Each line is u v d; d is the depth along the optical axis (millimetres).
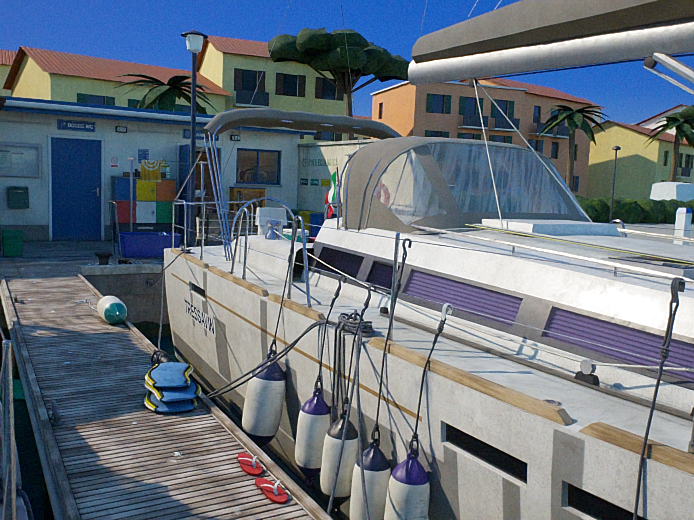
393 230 4944
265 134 14929
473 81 5596
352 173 5442
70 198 13022
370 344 3655
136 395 4190
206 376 6966
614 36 4314
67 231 13068
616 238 4612
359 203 5303
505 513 2801
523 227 4545
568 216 5447
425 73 6103
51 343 5352
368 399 3692
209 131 7435
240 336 5595
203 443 3484
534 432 2603
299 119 8050
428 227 4615
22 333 5650
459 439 3035
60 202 12938
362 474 3019
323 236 5766
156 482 3025
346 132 8478
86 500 2829
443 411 3085
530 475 2639
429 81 6107
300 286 5542
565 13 4559
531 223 4564
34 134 12560
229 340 5902
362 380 3732
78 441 3441
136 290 9262
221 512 2776
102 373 4618
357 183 5347
